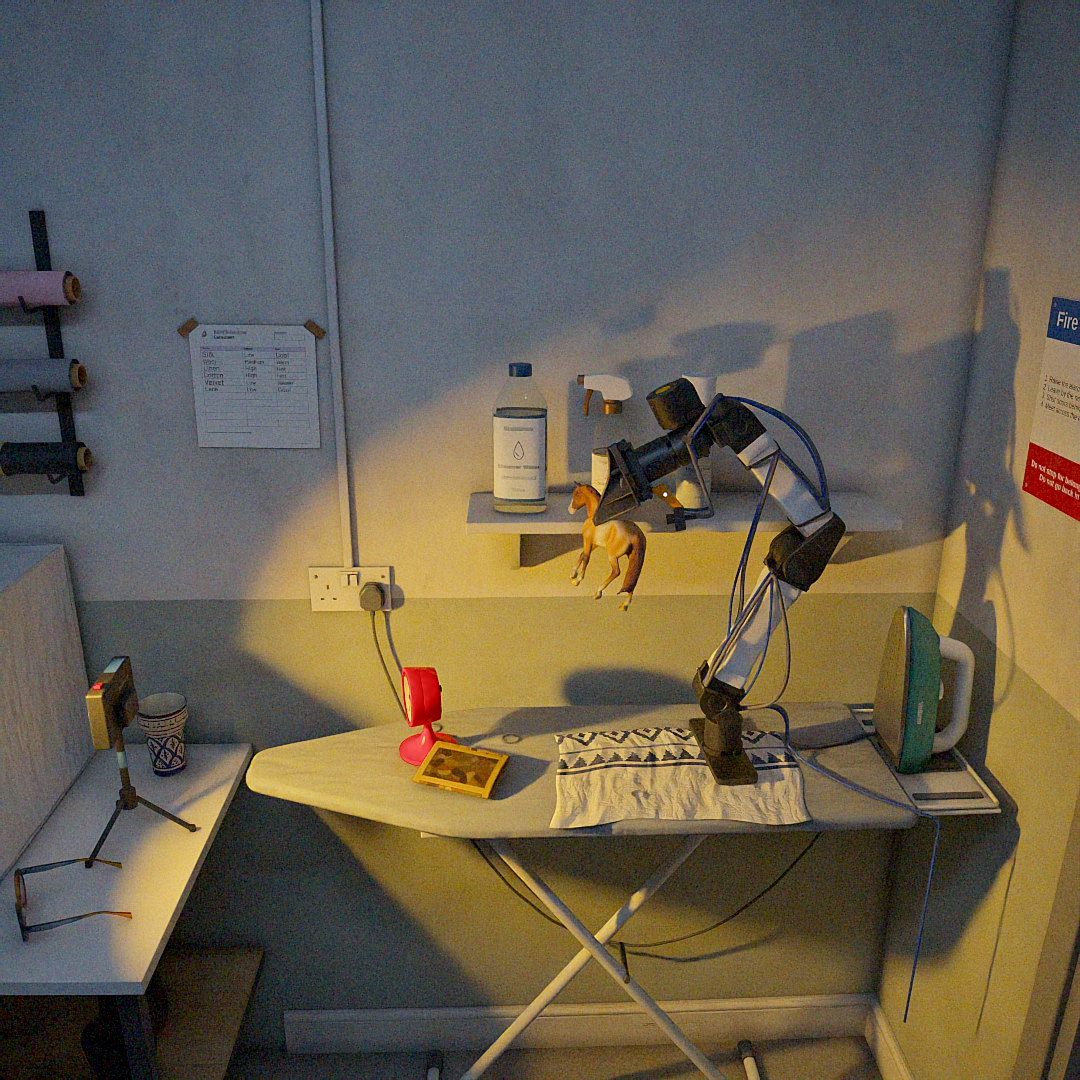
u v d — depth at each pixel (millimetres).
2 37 1456
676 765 1619
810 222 1601
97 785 1720
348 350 1636
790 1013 2130
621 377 1562
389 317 1621
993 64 1533
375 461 1700
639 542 1407
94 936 1359
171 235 1563
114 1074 1661
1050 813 1437
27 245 1557
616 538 1428
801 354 1672
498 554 1765
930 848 1857
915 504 1770
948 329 1669
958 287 1646
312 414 1664
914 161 1577
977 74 1537
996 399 1595
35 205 1538
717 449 1720
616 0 1481
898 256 1625
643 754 1650
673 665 1854
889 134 1561
